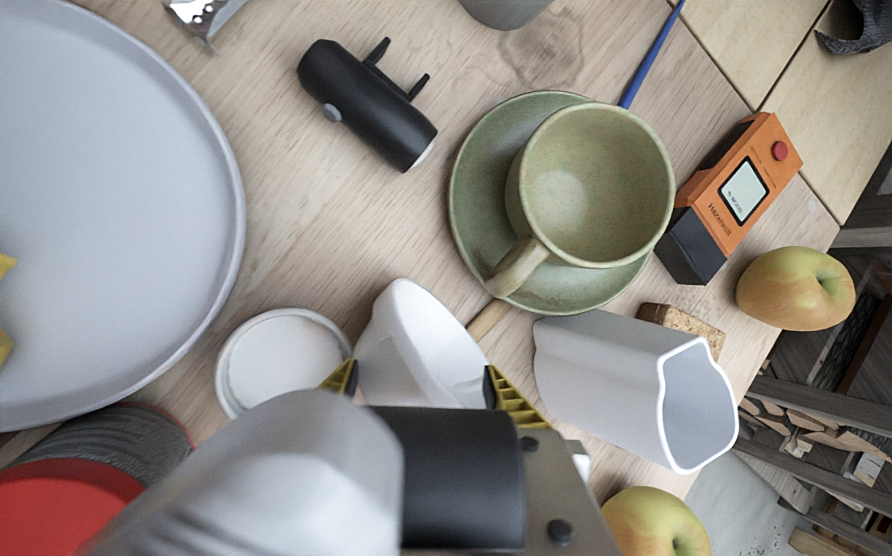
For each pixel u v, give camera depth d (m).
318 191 0.273
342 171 0.278
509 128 0.303
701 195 0.339
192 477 0.056
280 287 0.269
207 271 0.246
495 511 0.104
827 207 0.426
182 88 0.224
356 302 0.284
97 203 0.228
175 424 0.245
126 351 0.233
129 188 0.232
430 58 0.293
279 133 0.265
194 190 0.243
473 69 0.303
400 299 0.270
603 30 0.335
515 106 0.298
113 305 0.231
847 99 0.427
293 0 0.265
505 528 0.104
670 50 0.356
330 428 0.058
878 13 0.418
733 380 0.393
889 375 0.804
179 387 0.253
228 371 0.245
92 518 0.161
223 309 0.259
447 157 0.299
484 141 0.297
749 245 0.393
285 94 0.265
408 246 0.293
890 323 0.856
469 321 0.309
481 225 0.298
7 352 0.197
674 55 0.358
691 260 0.337
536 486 0.124
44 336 0.221
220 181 0.247
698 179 0.351
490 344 0.315
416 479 0.105
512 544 0.104
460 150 0.286
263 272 0.265
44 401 0.220
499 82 0.309
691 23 0.362
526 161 0.243
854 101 0.430
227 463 0.053
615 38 0.339
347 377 0.212
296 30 0.266
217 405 0.260
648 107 0.351
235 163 0.234
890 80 0.446
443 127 0.298
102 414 0.223
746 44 0.382
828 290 0.336
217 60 0.253
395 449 0.068
